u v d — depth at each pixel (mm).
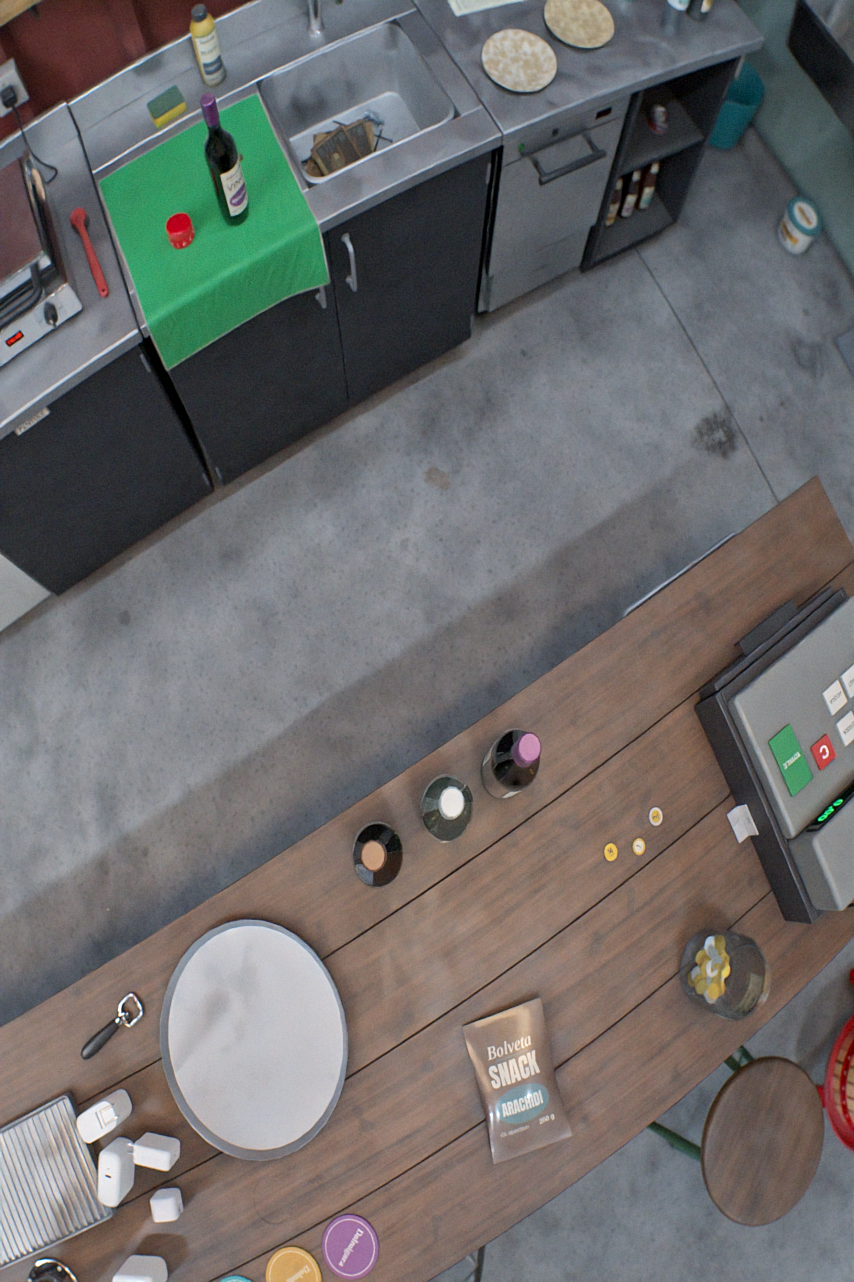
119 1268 1010
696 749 1210
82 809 2155
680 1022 1111
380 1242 1034
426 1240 1035
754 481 2407
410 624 2289
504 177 1850
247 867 2126
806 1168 1271
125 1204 1037
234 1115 1074
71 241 1557
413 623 2290
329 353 2028
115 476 1904
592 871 1167
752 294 2581
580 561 2337
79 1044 1095
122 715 2221
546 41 1702
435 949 1140
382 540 2348
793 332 2548
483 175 1747
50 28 1412
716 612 1263
